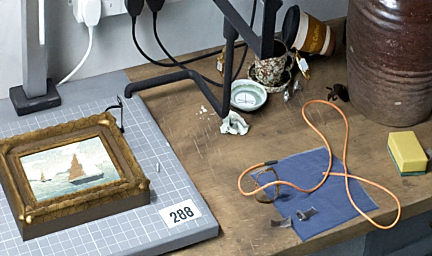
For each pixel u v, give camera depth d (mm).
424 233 2186
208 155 2096
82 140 1988
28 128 2060
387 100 2183
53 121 2085
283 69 2291
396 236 2142
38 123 2075
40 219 1808
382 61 2134
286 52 2283
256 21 2446
